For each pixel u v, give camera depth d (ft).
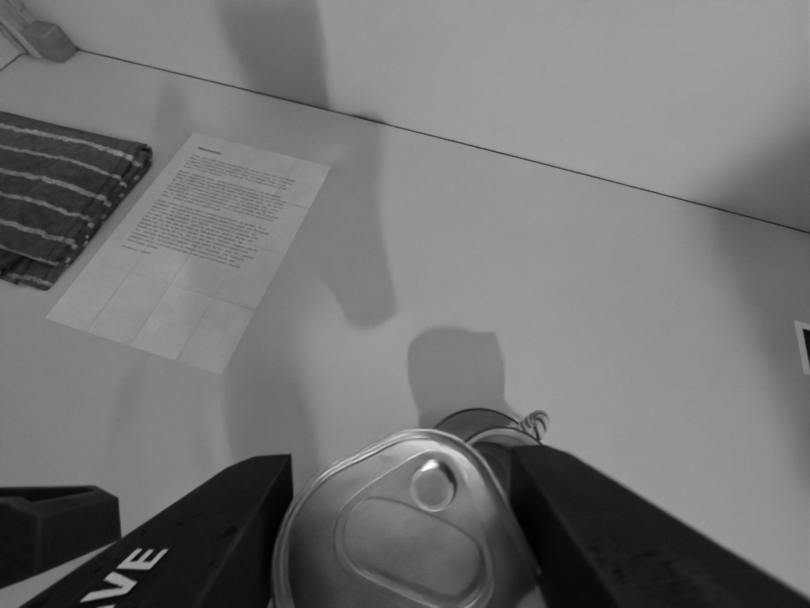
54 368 1.033
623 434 1.028
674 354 1.140
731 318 1.205
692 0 0.876
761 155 1.171
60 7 1.466
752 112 1.063
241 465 0.272
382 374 1.070
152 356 1.061
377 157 1.446
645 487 0.970
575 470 0.258
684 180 1.345
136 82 1.577
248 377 1.048
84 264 1.181
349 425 1.005
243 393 1.028
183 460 0.947
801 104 1.004
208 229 1.261
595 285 1.236
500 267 1.249
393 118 1.491
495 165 1.457
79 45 1.633
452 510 0.255
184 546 0.189
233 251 1.227
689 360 1.134
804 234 1.379
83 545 0.222
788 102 1.010
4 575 0.183
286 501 0.274
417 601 0.230
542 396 1.064
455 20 1.081
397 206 1.343
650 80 1.069
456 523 0.252
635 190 1.434
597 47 1.033
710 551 0.180
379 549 0.246
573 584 0.191
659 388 1.090
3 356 1.040
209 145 1.432
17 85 1.538
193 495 0.234
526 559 0.249
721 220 1.389
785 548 0.922
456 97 1.316
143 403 1.004
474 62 1.180
